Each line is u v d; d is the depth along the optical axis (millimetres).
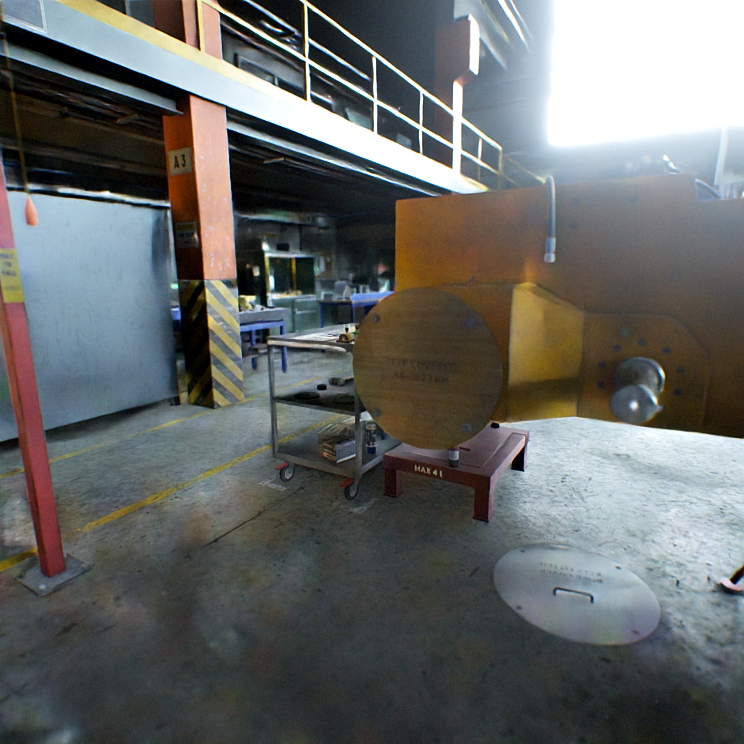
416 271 2253
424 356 1887
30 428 1932
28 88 3599
